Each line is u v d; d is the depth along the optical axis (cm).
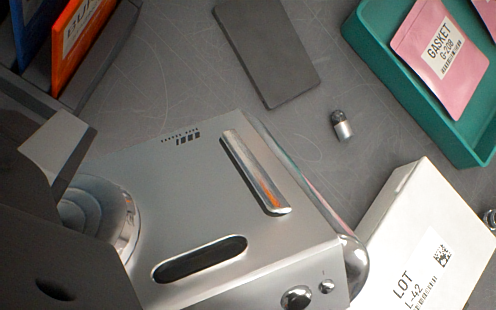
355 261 8.6
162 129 42.2
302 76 47.8
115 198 9.4
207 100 44.0
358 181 51.9
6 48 33.8
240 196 9.4
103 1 33.0
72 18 28.1
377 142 53.0
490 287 61.6
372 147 52.7
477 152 58.0
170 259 8.4
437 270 50.7
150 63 41.6
